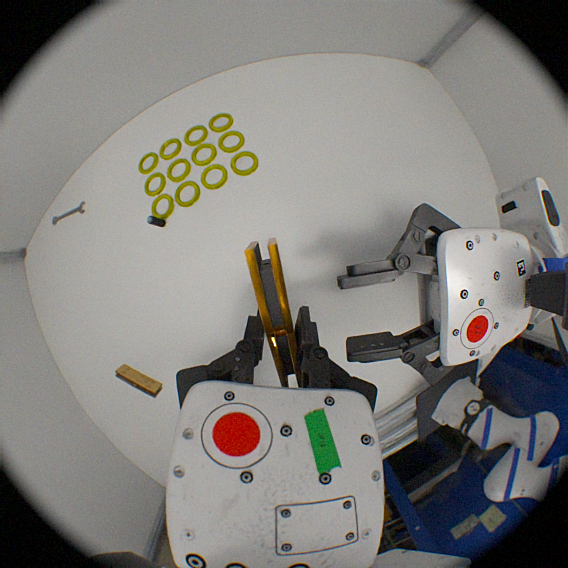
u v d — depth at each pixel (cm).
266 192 32.6
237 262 33.8
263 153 31.6
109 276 32.0
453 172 34.3
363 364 38.1
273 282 11.8
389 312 37.0
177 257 32.9
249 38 18.9
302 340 12.0
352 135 32.0
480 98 19.8
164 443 38.2
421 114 31.6
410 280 36.6
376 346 11.7
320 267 34.9
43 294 29.8
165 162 30.1
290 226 33.6
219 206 32.3
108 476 24.7
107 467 27.5
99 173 28.3
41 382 22.5
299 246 34.2
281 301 11.8
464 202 35.5
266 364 36.5
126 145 28.2
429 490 65.9
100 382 34.6
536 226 5.5
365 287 35.9
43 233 27.5
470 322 8.3
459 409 29.9
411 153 33.1
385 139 32.4
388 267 11.1
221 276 33.9
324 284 35.3
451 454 68.9
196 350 35.2
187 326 34.5
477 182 35.1
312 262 34.7
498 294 7.3
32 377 19.4
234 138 30.7
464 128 32.5
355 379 10.6
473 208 35.9
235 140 30.8
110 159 28.2
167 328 34.3
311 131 31.5
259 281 11.2
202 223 32.5
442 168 34.0
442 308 9.5
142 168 29.6
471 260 8.1
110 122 23.1
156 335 34.3
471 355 8.4
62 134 14.1
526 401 47.4
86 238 30.2
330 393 8.4
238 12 10.4
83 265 30.9
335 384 10.3
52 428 17.1
